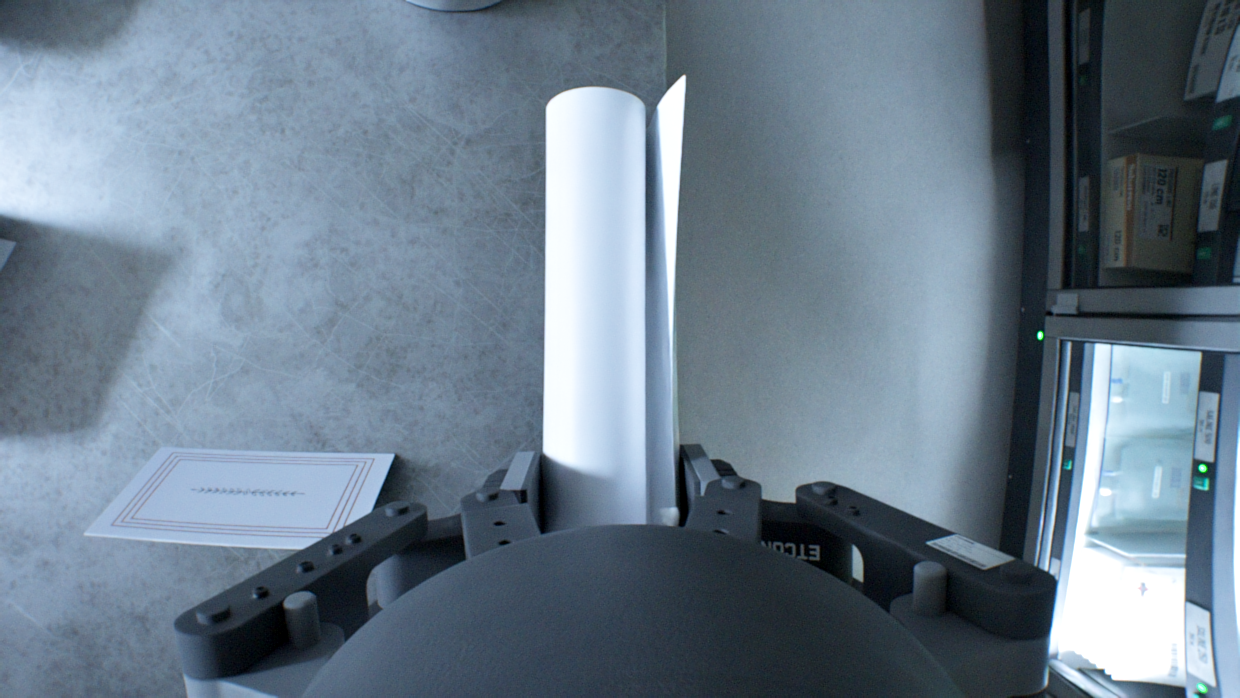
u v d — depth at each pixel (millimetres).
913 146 1265
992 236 1286
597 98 191
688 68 1226
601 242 187
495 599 51
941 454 1299
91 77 342
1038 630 92
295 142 353
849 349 1274
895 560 115
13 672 354
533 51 360
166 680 361
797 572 57
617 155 191
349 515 315
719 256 1247
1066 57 1098
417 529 139
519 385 368
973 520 1311
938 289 1282
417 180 359
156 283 351
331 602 114
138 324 351
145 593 358
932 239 1277
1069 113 1102
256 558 362
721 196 1242
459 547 141
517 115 361
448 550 141
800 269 1260
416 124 357
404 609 57
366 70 354
